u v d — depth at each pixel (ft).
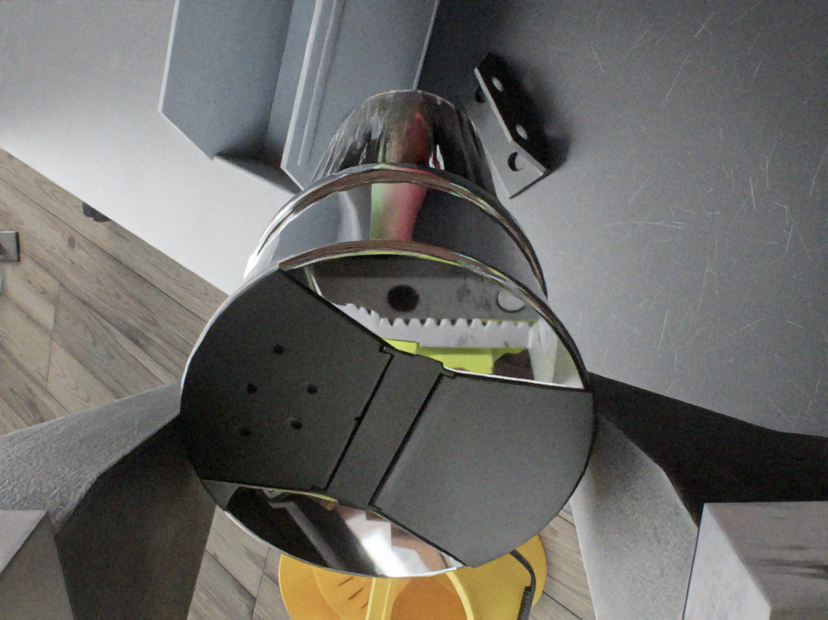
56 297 7.108
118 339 6.435
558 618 3.869
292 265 0.248
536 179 1.040
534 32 1.032
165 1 1.573
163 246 1.656
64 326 7.048
